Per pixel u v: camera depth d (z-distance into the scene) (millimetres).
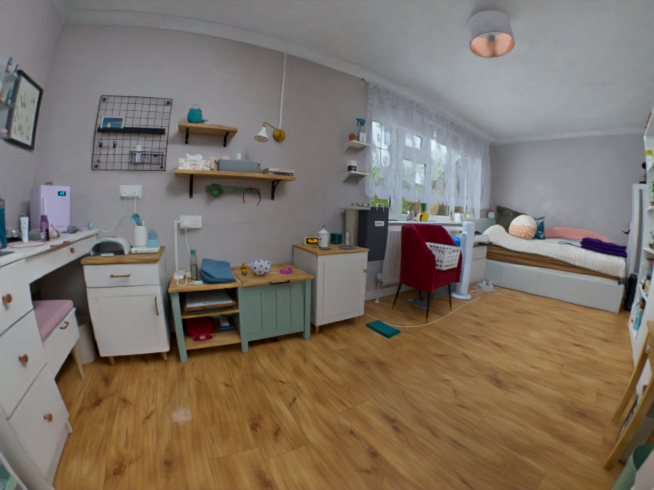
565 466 472
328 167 2082
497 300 2367
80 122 1085
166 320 1255
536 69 1532
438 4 1143
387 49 1742
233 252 1742
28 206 925
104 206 1248
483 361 1300
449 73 1967
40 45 706
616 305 1594
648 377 523
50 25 719
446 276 1992
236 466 642
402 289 2718
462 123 3114
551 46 1188
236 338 1417
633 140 1796
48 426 403
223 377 1155
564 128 2509
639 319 1095
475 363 1291
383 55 1837
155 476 516
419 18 1313
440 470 625
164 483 501
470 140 3173
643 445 259
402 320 1989
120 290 1026
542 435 656
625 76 1074
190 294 1426
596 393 766
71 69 972
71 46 928
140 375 1024
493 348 1435
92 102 1105
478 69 1794
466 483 548
